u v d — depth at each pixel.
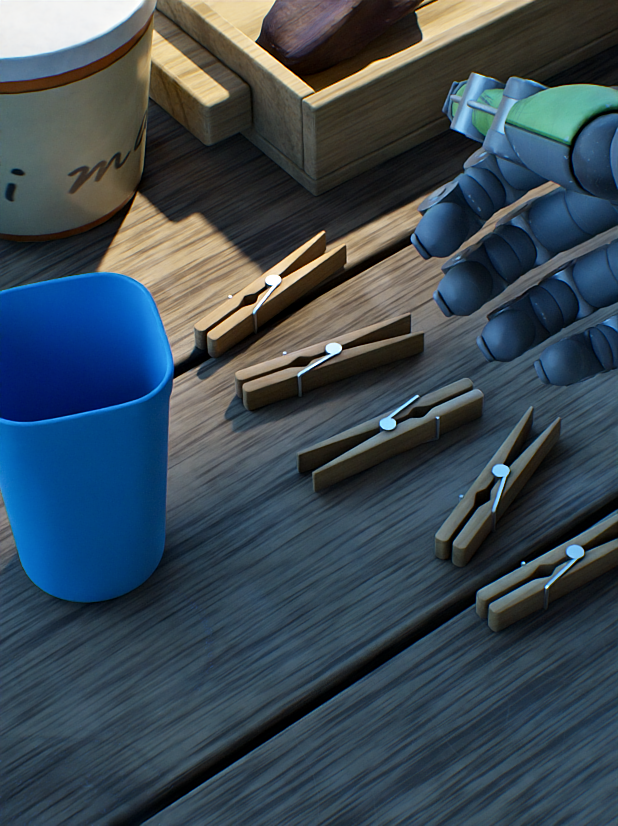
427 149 0.954
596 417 0.844
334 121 0.914
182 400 0.857
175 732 0.751
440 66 0.934
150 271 0.907
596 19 0.979
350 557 0.801
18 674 0.769
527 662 0.766
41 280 0.905
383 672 0.765
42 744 0.749
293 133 0.924
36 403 0.785
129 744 0.748
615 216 0.712
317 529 0.810
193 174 0.948
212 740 0.748
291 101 0.914
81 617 0.786
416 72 0.927
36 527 0.754
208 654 0.773
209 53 0.950
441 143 0.957
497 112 0.682
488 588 0.776
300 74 0.973
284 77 0.916
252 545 0.806
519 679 0.761
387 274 0.902
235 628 0.780
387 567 0.797
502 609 0.769
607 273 0.717
